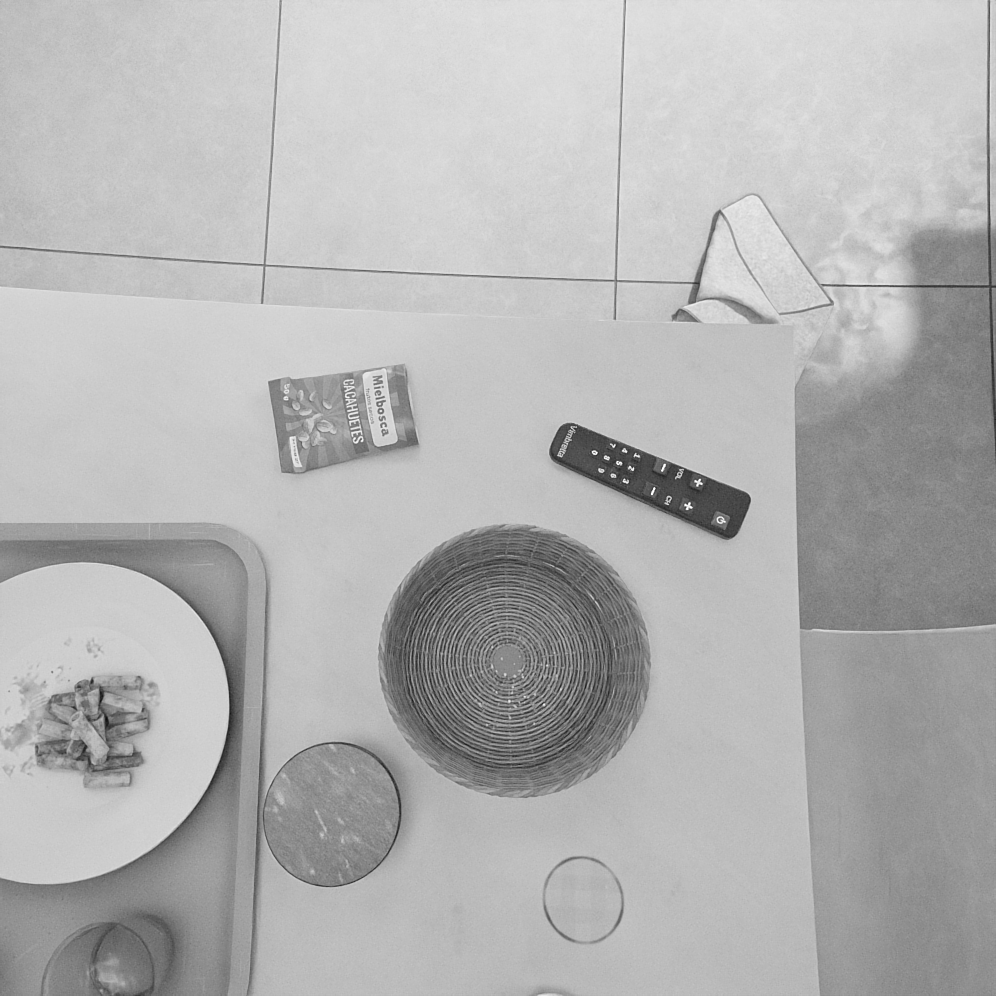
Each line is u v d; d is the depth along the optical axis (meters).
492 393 0.895
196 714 0.824
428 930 0.806
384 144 1.761
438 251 1.723
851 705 1.119
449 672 0.842
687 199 1.739
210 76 1.785
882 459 1.647
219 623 0.851
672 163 1.752
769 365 0.899
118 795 0.818
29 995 0.796
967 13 1.798
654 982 0.799
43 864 0.796
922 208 1.732
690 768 0.830
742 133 1.761
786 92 1.775
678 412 0.891
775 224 1.726
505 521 0.872
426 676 0.841
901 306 1.698
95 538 0.847
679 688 0.843
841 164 1.748
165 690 0.835
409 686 0.840
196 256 1.721
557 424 0.889
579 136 1.763
